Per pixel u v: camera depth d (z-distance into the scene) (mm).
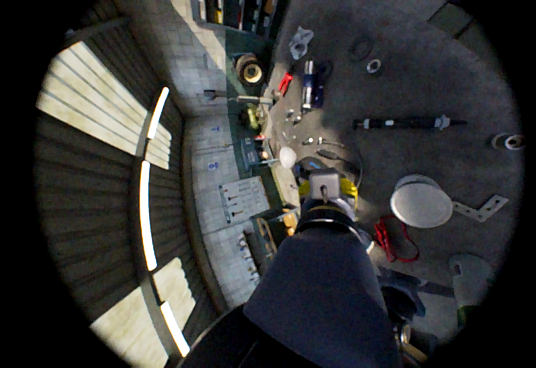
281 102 577
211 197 2099
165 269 800
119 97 616
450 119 76
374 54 146
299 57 348
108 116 519
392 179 187
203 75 1720
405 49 96
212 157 2452
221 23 996
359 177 271
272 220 1847
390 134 176
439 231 96
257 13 921
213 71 1740
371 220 243
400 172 169
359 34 149
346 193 92
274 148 2717
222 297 1269
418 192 106
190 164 2140
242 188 2458
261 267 1866
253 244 2039
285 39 382
